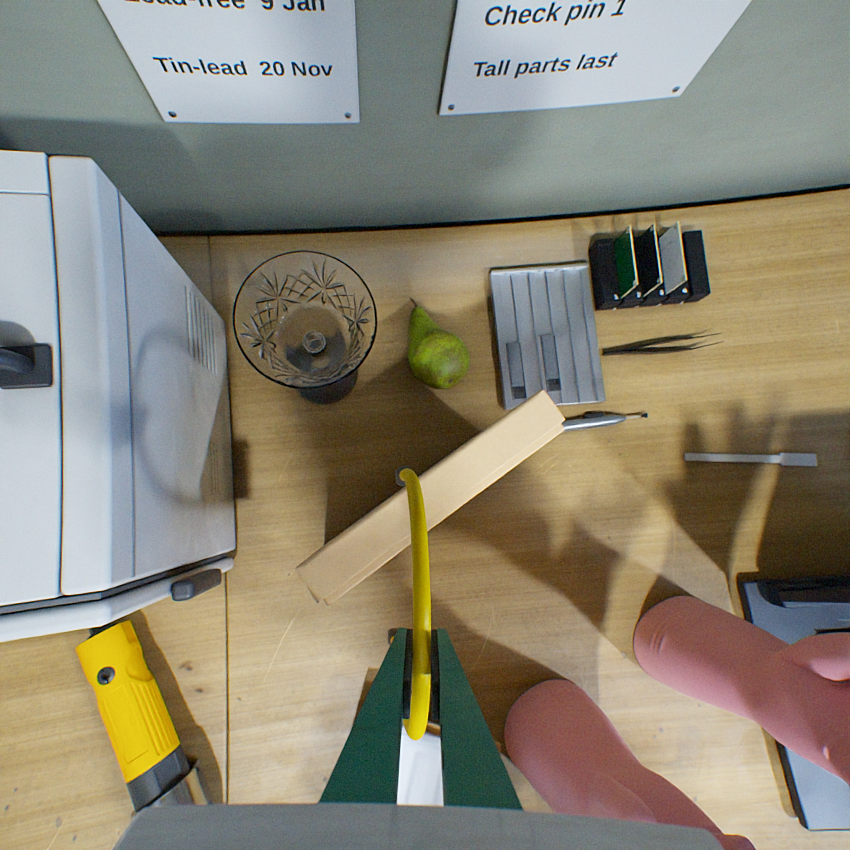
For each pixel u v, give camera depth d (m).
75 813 0.481
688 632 0.475
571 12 0.372
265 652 0.507
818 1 0.404
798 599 0.492
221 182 0.507
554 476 0.551
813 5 0.406
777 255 0.603
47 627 0.269
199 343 0.444
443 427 0.550
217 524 0.456
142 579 0.323
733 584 0.549
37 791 0.481
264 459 0.532
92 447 0.280
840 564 0.559
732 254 0.600
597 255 0.567
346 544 0.330
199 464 0.421
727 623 0.463
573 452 0.556
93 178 0.302
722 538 0.555
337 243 0.570
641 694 0.527
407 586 0.524
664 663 0.485
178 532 0.367
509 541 0.538
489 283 0.576
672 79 0.441
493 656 0.521
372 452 0.541
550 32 0.383
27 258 0.292
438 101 0.433
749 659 0.414
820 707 0.351
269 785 0.492
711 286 0.594
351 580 0.330
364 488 0.535
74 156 0.303
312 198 0.540
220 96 0.408
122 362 0.305
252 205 0.545
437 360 0.501
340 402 0.546
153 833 0.081
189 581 0.351
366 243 0.572
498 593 0.530
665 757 0.521
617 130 0.492
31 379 0.279
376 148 0.477
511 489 0.546
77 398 0.283
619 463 0.558
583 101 0.448
